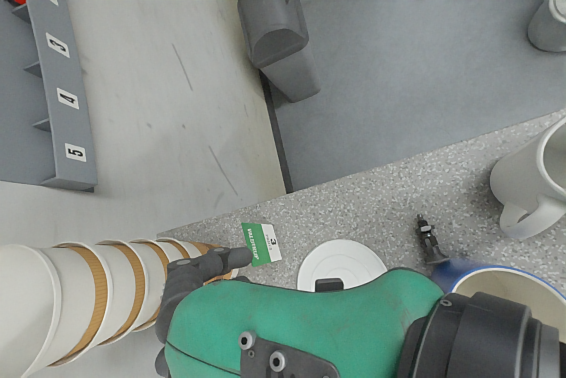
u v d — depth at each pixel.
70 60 0.390
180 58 0.708
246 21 1.012
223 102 0.875
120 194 0.429
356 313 0.092
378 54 1.291
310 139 1.352
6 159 0.320
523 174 0.228
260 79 1.367
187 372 0.116
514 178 0.243
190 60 0.753
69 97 0.370
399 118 1.224
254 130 1.077
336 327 0.091
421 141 1.183
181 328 0.118
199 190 0.620
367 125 1.267
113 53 0.505
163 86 0.607
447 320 0.077
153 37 0.629
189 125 0.656
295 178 1.353
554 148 0.278
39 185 0.338
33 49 0.384
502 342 0.066
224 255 0.216
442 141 1.157
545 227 0.214
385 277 0.098
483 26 1.164
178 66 0.688
